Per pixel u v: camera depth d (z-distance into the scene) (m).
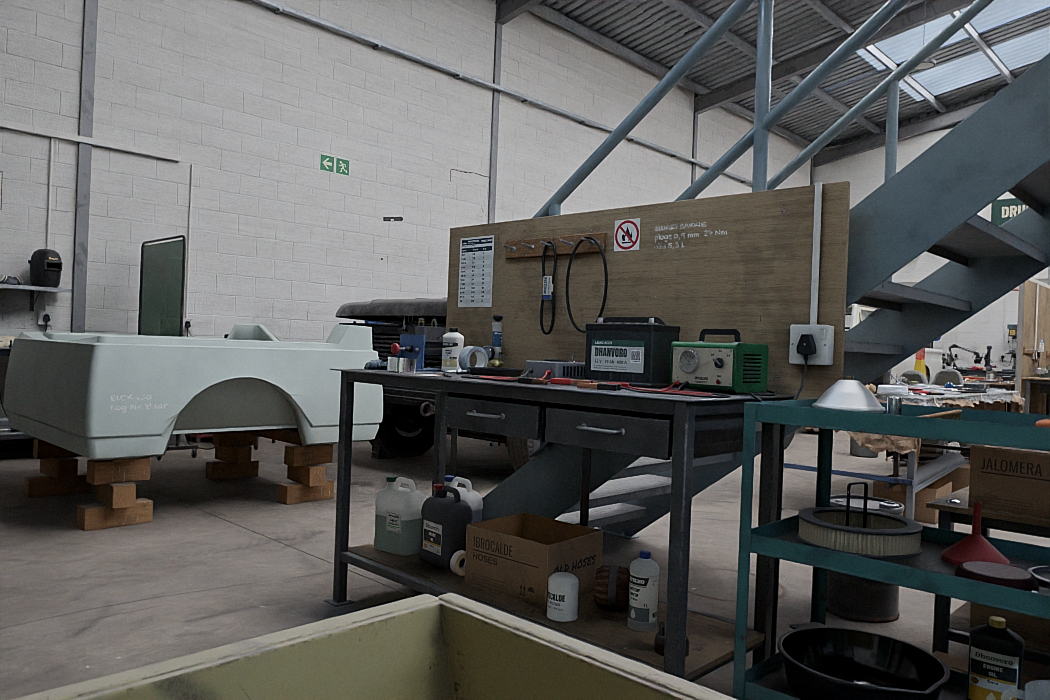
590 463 2.848
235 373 4.185
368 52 8.617
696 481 3.922
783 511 5.060
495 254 3.196
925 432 1.575
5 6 6.135
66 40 6.457
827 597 3.099
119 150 6.788
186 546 3.681
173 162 7.125
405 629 0.834
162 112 7.040
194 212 7.279
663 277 2.625
